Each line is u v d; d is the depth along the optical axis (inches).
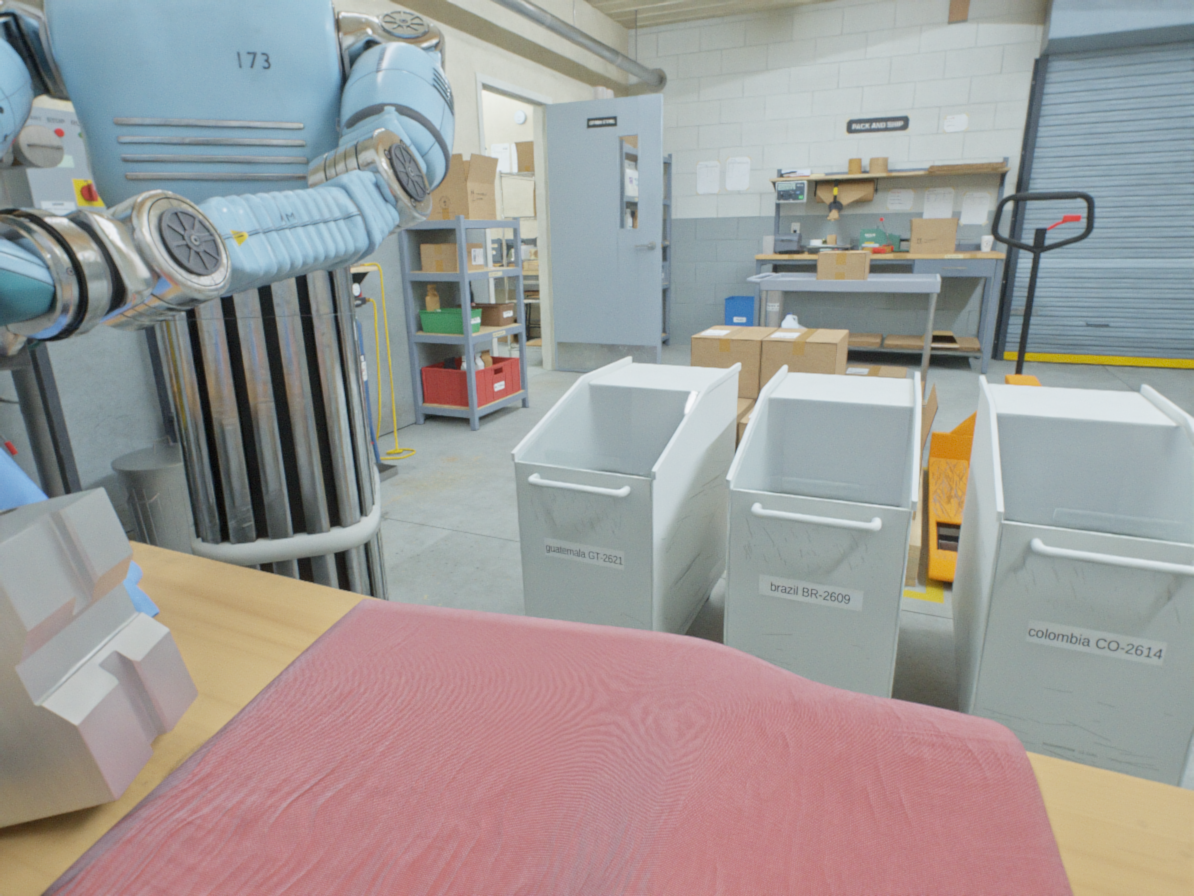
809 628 56.42
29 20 28.77
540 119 212.08
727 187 258.95
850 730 10.82
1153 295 215.58
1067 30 195.76
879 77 230.62
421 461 141.12
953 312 240.43
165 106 29.74
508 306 172.98
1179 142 203.63
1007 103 218.92
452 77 168.72
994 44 216.27
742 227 260.69
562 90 218.11
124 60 28.90
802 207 250.59
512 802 9.78
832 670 56.74
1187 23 185.87
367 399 130.16
